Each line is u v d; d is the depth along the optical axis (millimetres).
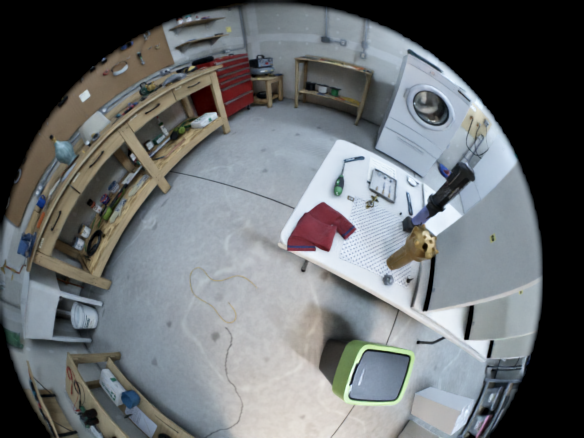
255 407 901
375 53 528
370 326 995
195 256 1188
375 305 1028
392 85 888
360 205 525
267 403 906
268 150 1453
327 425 830
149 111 671
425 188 531
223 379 961
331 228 486
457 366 792
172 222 1287
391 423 764
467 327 355
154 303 1114
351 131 1554
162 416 742
